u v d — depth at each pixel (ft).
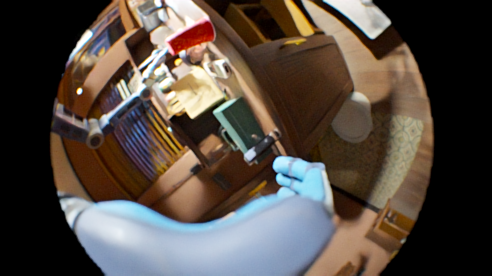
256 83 0.756
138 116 1.983
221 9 1.104
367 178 2.255
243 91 1.013
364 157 2.178
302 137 1.000
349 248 1.545
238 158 2.949
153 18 0.706
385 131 1.189
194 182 2.659
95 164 1.351
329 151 3.721
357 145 2.305
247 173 3.141
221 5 0.981
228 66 0.871
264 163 3.274
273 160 3.325
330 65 1.060
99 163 1.454
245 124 1.220
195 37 0.548
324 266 1.607
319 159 4.381
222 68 0.858
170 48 0.531
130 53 1.084
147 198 2.229
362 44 0.671
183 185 2.568
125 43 0.863
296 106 0.904
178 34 0.472
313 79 0.964
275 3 0.900
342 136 1.993
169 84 1.725
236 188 3.122
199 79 1.457
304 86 0.931
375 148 1.664
